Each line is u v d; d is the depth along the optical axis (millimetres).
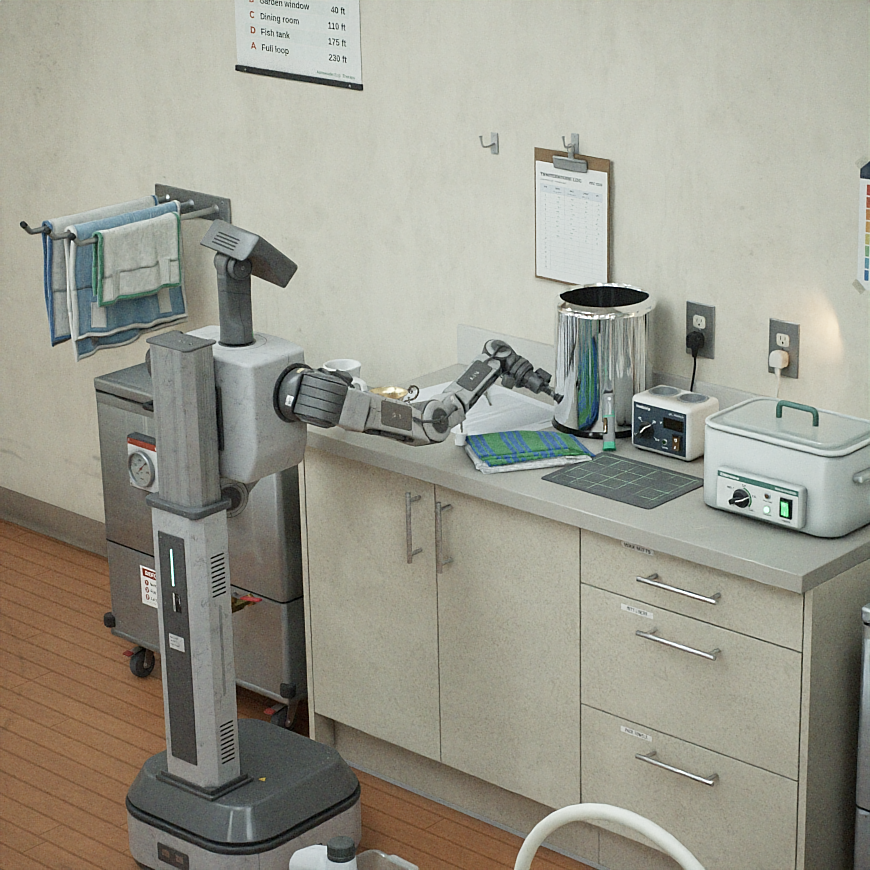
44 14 6808
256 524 5869
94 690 6350
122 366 6975
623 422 5432
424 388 5813
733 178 5299
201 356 4927
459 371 5938
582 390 5416
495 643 5347
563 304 5402
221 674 5144
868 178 5056
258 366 4948
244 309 5059
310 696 5841
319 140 6170
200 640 5095
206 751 5180
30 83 6933
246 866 5162
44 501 7416
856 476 4793
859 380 5205
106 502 6268
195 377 4926
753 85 5199
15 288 7237
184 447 4977
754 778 4923
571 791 5301
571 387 5433
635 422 5334
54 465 7331
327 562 5670
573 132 5580
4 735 6106
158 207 6465
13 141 7058
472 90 5763
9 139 7069
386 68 5941
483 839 5539
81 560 7224
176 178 6595
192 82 6449
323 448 5516
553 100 5597
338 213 6190
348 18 5983
